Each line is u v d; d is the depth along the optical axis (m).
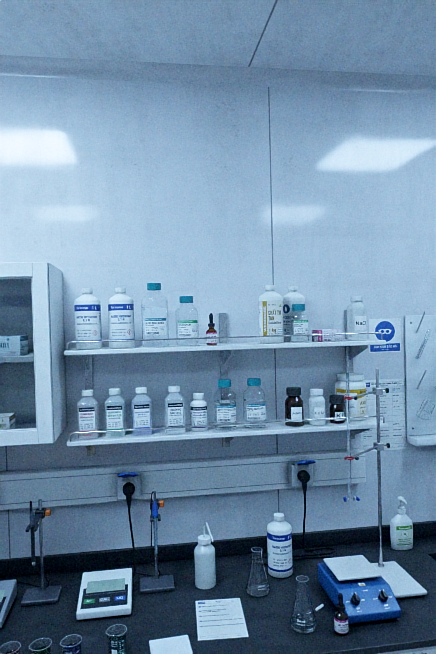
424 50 1.867
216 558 1.989
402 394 2.124
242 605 1.656
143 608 1.653
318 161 2.053
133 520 1.972
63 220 1.912
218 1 1.549
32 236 1.897
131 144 1.944
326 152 2.057
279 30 1.713
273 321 1.857
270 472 1.992
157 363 1.974
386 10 1.617
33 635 1.524
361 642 1.451
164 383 1.979
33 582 1.840
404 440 2.129
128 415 1.961
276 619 1.573
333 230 2.068
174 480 1.937
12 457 1.902
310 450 2.071
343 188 2.071
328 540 2.069
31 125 1.889
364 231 2.087
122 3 1.547
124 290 1.806
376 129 2.087
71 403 1.929
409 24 1.698
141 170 1.951
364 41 1.795
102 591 1.677
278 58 1.896
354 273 2.085
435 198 2.131
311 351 2.064
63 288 1.917
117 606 1.612
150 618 1.596
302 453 2.033
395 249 2.109
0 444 1.599
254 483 1.983
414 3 1.585
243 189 2.010
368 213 2.089
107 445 1.952
